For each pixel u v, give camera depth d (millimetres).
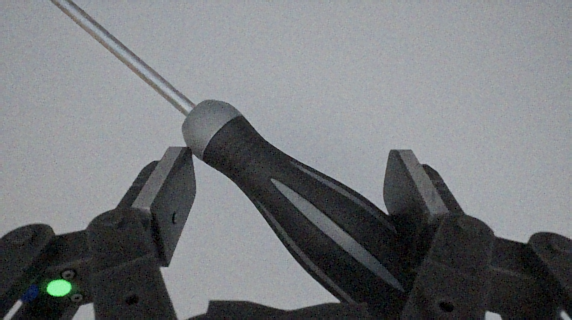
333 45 387
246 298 318
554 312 83
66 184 355
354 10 398
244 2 408
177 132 366
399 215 114
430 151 349
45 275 83
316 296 316
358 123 360
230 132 124
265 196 120
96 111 376
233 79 380
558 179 336
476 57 376
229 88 378
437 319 60
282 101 371
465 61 375
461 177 341
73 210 347
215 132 124
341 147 354
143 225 95
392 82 372
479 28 385
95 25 145
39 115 378
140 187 110
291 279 321
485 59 375
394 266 108
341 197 116
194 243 333
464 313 61
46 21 412
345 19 396
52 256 84
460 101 363
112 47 142
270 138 360
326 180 124
